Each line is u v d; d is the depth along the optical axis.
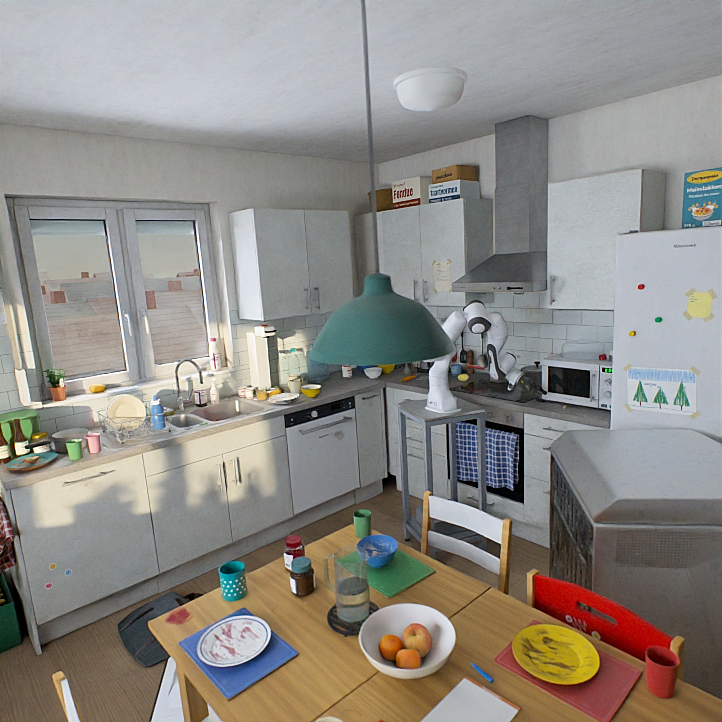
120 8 1.639
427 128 3.366
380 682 1.325
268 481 3.370
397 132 3.424
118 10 1.651
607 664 1.331
